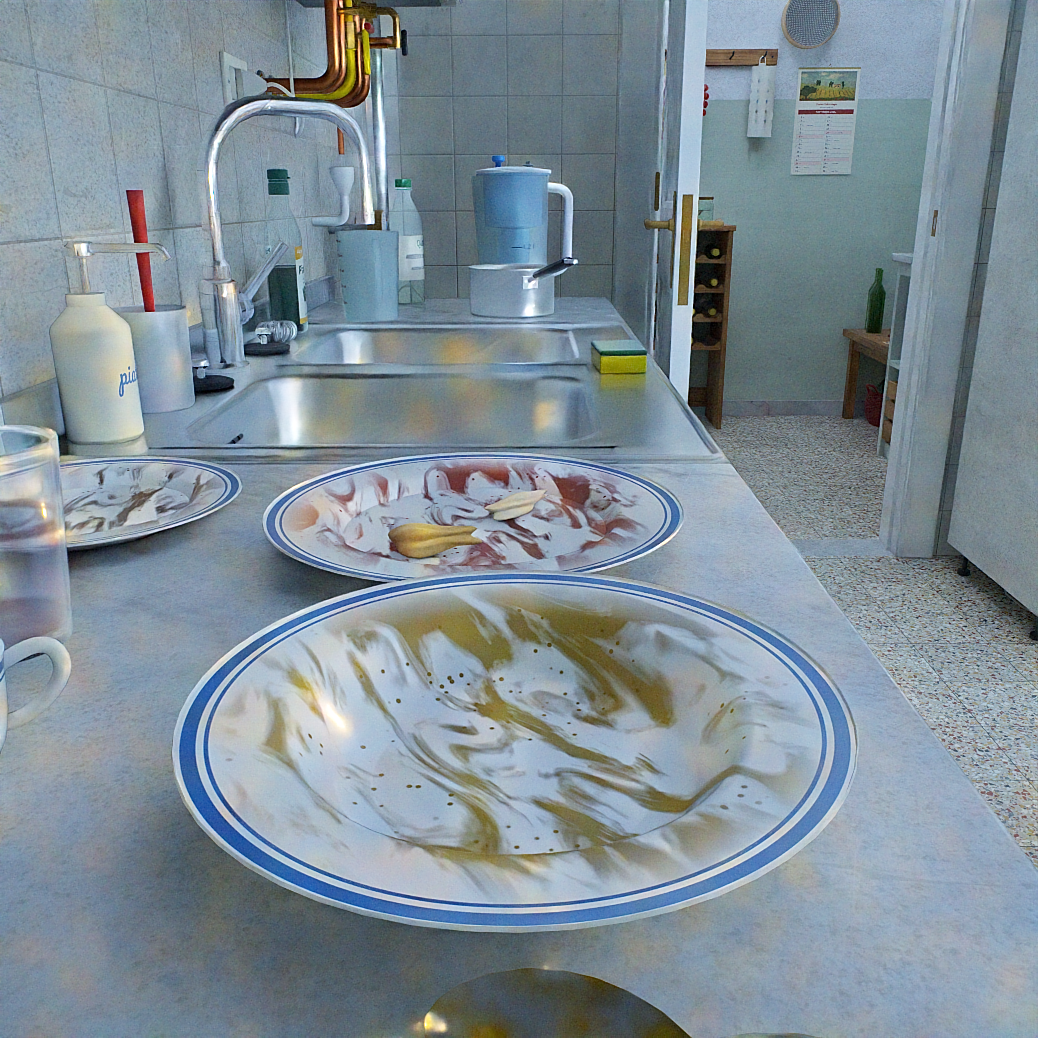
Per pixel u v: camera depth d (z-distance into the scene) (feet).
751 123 14.524
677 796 1.069
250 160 5.043
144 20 3.664
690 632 1.274
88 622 1.591
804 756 0.984
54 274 2.970
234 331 3.859
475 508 2.094
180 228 4.037
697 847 0.850
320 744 1.112
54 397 2.787
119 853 1.029
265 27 5.331
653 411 3.137
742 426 15.472
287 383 3.771
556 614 1.349
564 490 2.163
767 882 0.981
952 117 8.543
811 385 16.090
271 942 0.905
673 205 6.470
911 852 1.024
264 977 0.864
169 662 1.453
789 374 16.034
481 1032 0.789
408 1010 0.828
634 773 1.125
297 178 6.056
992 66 8.354
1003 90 8.469
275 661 1.193
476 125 8.604
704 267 15.492
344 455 2.559
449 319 5.537
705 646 1.237
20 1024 0.816
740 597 1.678
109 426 2.729
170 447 2.711
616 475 2.181
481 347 5.164
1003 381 8.330
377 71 8.094
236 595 1.697
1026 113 7.937
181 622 1.590
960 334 9.097
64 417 2.741
